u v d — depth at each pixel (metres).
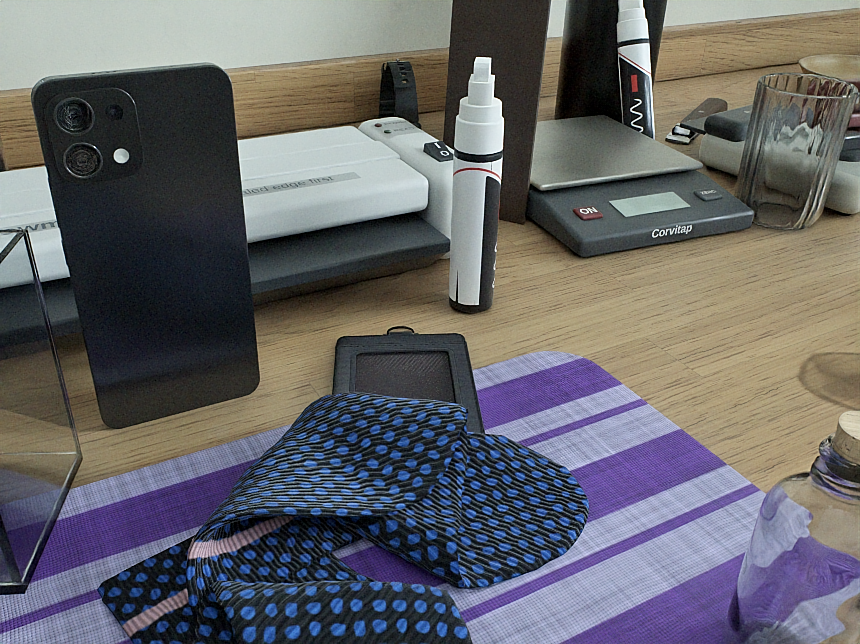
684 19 0.978
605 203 0.588
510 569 0.311
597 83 0.758
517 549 0.319
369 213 0.495
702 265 0.554
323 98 0.779
